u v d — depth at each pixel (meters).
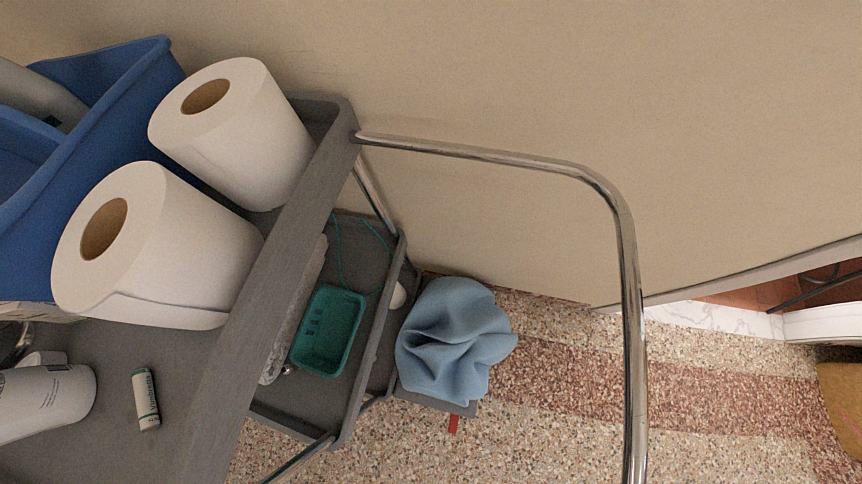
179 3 0.193
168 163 0.204
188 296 0.141
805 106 0.148
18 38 0.257
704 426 0.734
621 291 0.167
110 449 0.136
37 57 0.286
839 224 0.233
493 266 0.729
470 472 0.739
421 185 0.411
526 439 0.774
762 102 0.161
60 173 0.121
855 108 0.134
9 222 0.097
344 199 0.537
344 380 0.451
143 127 0.174
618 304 0.783
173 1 0.191
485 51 0.195
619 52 0.169
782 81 0.142
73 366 0.149
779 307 0.826
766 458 0.649
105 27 0.221
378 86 0.250
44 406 0.120
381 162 0.376
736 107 0.173
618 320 0.929
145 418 0.139
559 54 0.182
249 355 0.159
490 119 0.257
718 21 0.130
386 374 0.759
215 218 0.161
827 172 0.185
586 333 0.916
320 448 0.327
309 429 0.404
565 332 0.923
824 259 0.287
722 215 0.292
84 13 0.204
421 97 0.252
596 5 0.147
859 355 0.752
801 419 0.684
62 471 0.128
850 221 0.223
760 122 0.175
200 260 0.143
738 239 0.326
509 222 0.456
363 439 0.794
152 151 0.187
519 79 0.210
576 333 0.919
